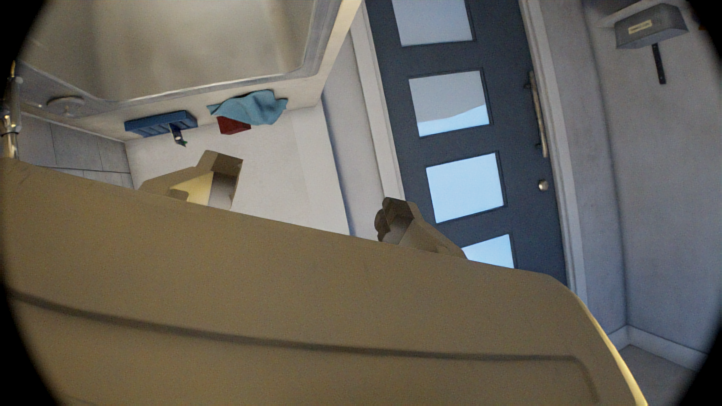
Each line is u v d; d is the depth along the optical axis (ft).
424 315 0.265
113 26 1.928
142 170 3.155
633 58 4.740
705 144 3.956
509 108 5.055
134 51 2.000
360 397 0.195
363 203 4.423
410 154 4.654
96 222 0.210
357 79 4.358
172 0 2.030
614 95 5.245
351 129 4.355
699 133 4.013
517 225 5.146
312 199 3.599
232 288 0.216
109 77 1.928
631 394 0.268
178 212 0.251
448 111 4.848
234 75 2.189
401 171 4.626
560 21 5.217
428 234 0.439
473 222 4.940
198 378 0.167
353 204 4.388
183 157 3.255
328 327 0.221
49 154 1.871
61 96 1.615
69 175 0.236
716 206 3.937
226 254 0.237
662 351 4.969
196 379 0.166
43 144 1.817
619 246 5.685
